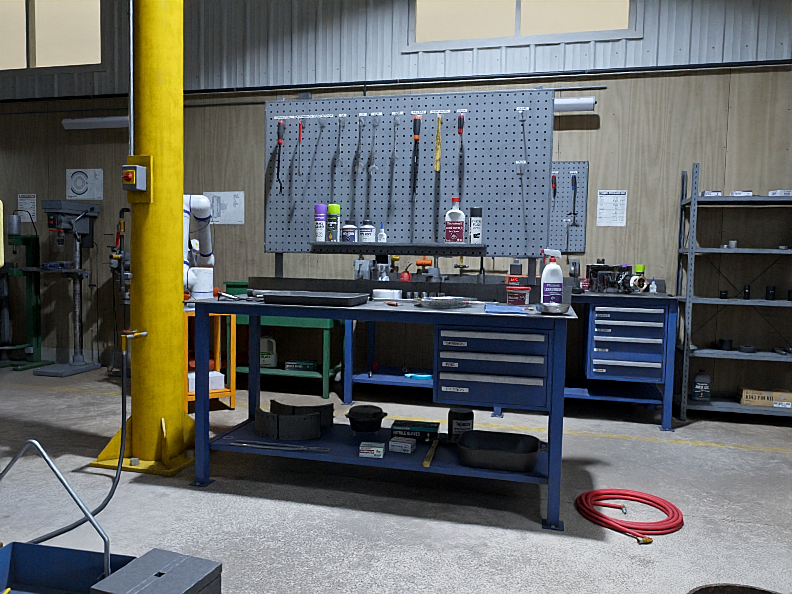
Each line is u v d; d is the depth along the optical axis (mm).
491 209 3141
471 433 3013
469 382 2643
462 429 3104
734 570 2260
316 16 5317
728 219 4627
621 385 4668
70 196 6022
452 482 3092
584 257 4894
